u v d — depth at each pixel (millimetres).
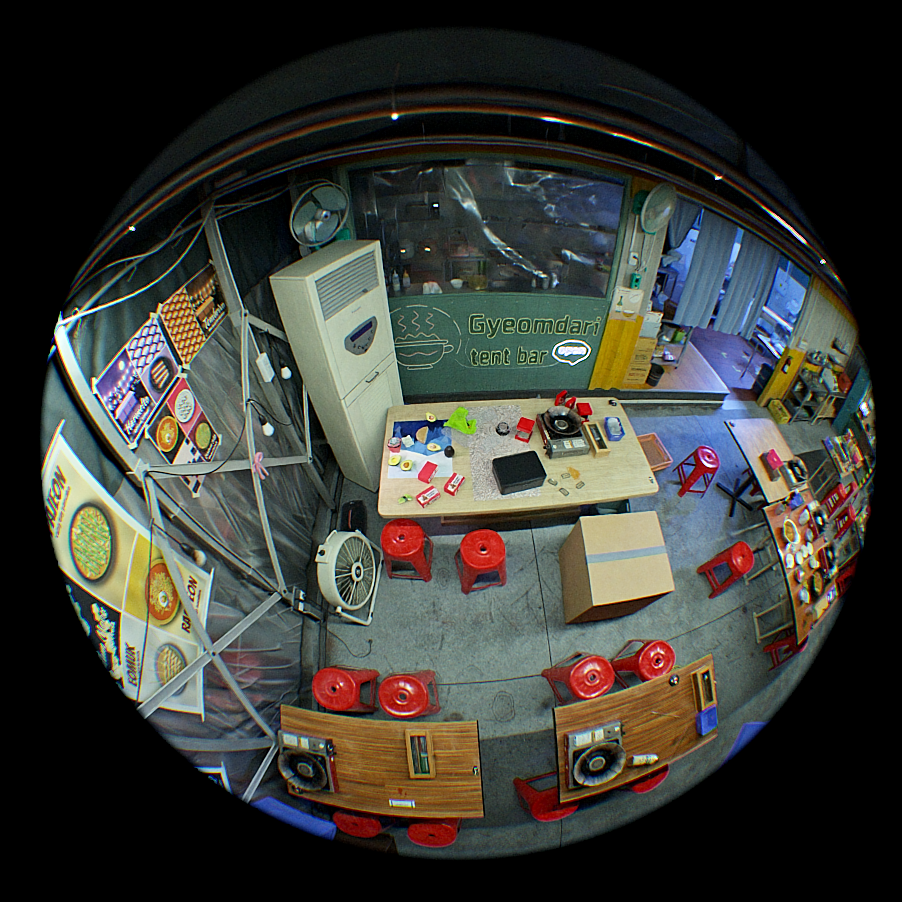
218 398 2938
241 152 218
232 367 3615
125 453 631
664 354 3696
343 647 2033
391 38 186
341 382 1974
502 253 4848
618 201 3473
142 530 708
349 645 2047
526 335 2899
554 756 1435
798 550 1494
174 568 786
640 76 245
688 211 1892
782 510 1713
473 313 2711
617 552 1880
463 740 1115
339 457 2699
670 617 2045
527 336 2907
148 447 1841
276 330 1728
